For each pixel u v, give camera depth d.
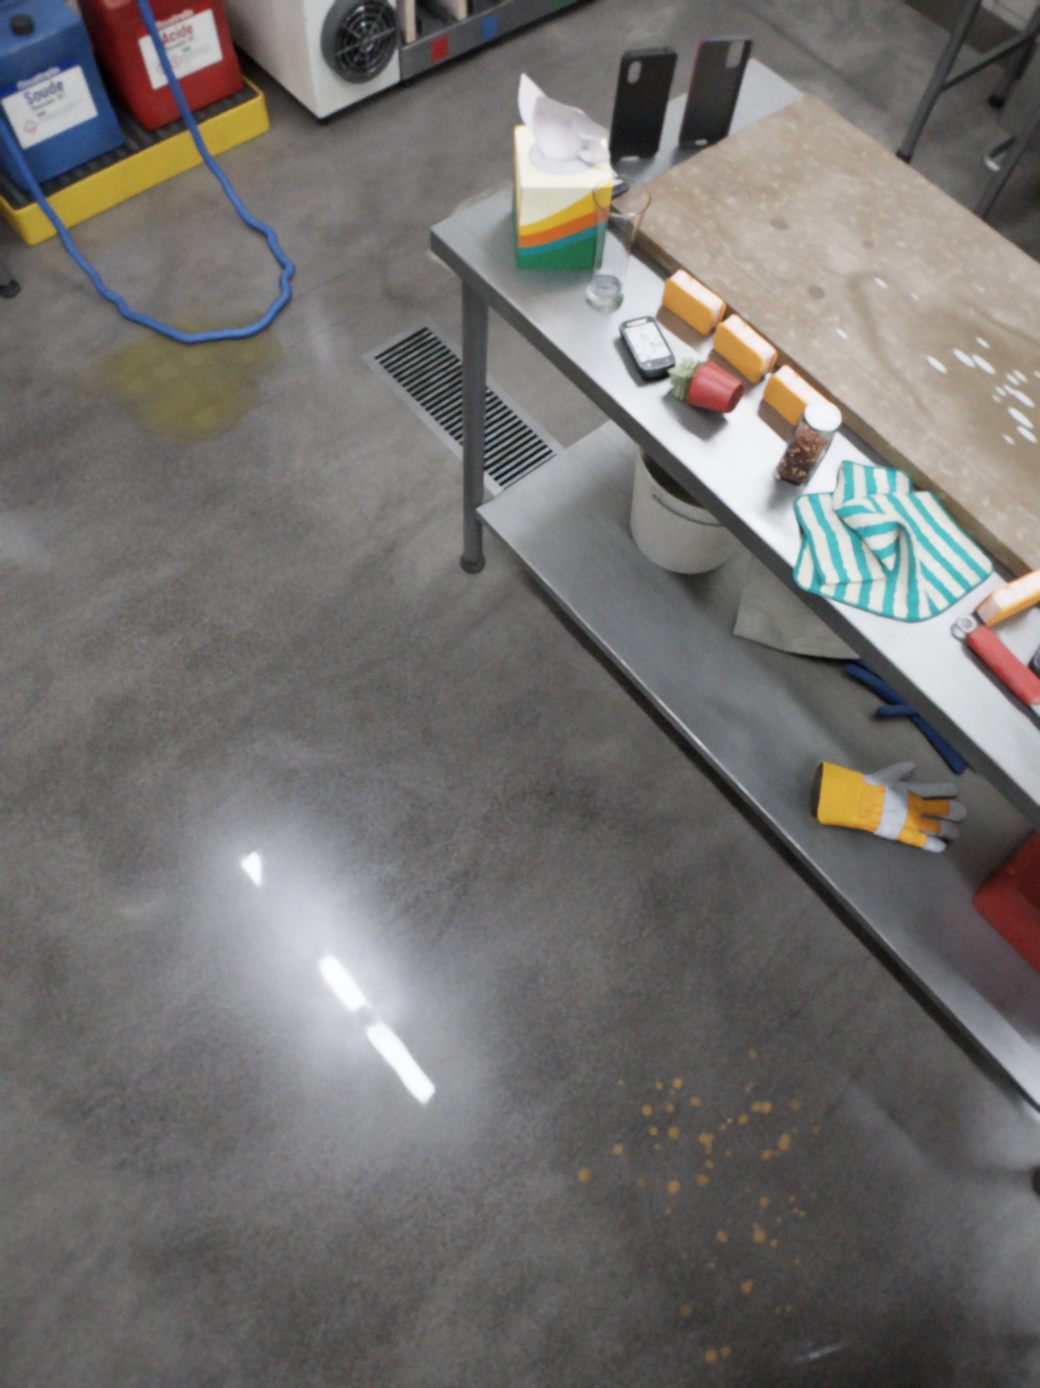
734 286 1.179
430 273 2.344
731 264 1.194
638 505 1.664
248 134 2.488
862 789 1.553
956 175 2.609
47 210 2.125
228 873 1.738
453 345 2.257
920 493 1.090
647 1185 1.571
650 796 1.841
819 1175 1.590
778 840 1.820
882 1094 1.647
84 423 2.113
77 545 1.989
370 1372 1.443
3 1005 1.625
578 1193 1.561
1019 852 1.523
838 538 1.058
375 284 2.320
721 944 1.736
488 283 1.199
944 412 1.118
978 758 0.995
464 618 1.970
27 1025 1.614
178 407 2.141
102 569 1.970
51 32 2.012
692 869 1.789
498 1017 1.665
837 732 1.643
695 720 1.637
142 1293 1.467
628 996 1.691
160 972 1.663
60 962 1.659
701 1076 1.644
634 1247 1.533
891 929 1.512
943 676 1.010
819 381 1.127
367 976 1.680
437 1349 1.461
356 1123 1.585
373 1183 1.550
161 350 2.203
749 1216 1.560
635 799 1.837
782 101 1.374
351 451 2.120
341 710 1.876
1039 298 1.205
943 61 2.335
